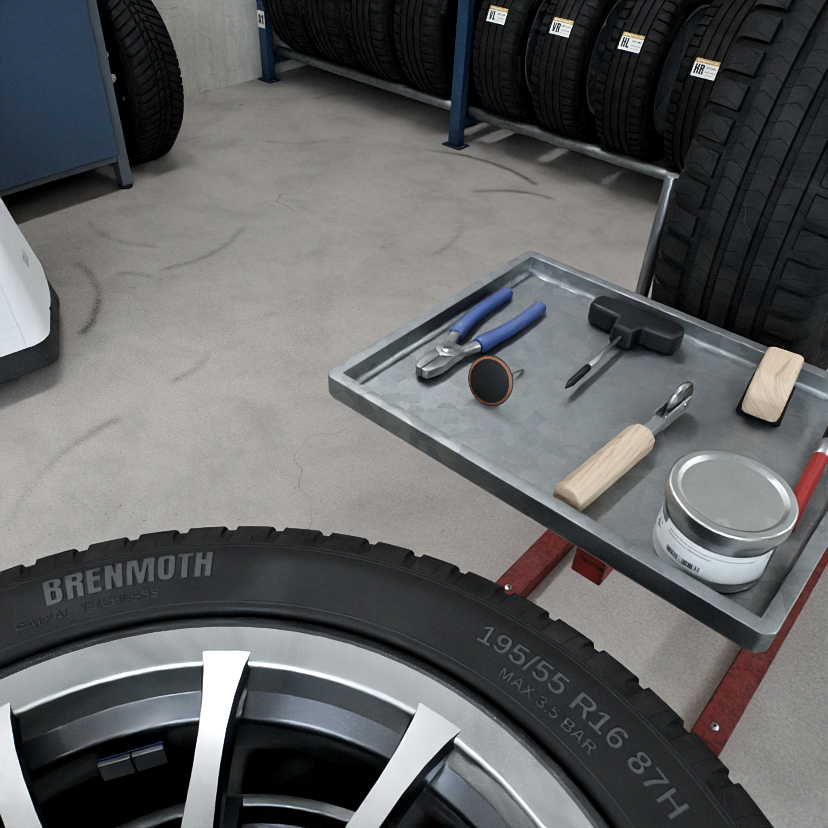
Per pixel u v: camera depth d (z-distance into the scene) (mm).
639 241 2514
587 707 400
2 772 369
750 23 730
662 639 1349
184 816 362
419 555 1470
